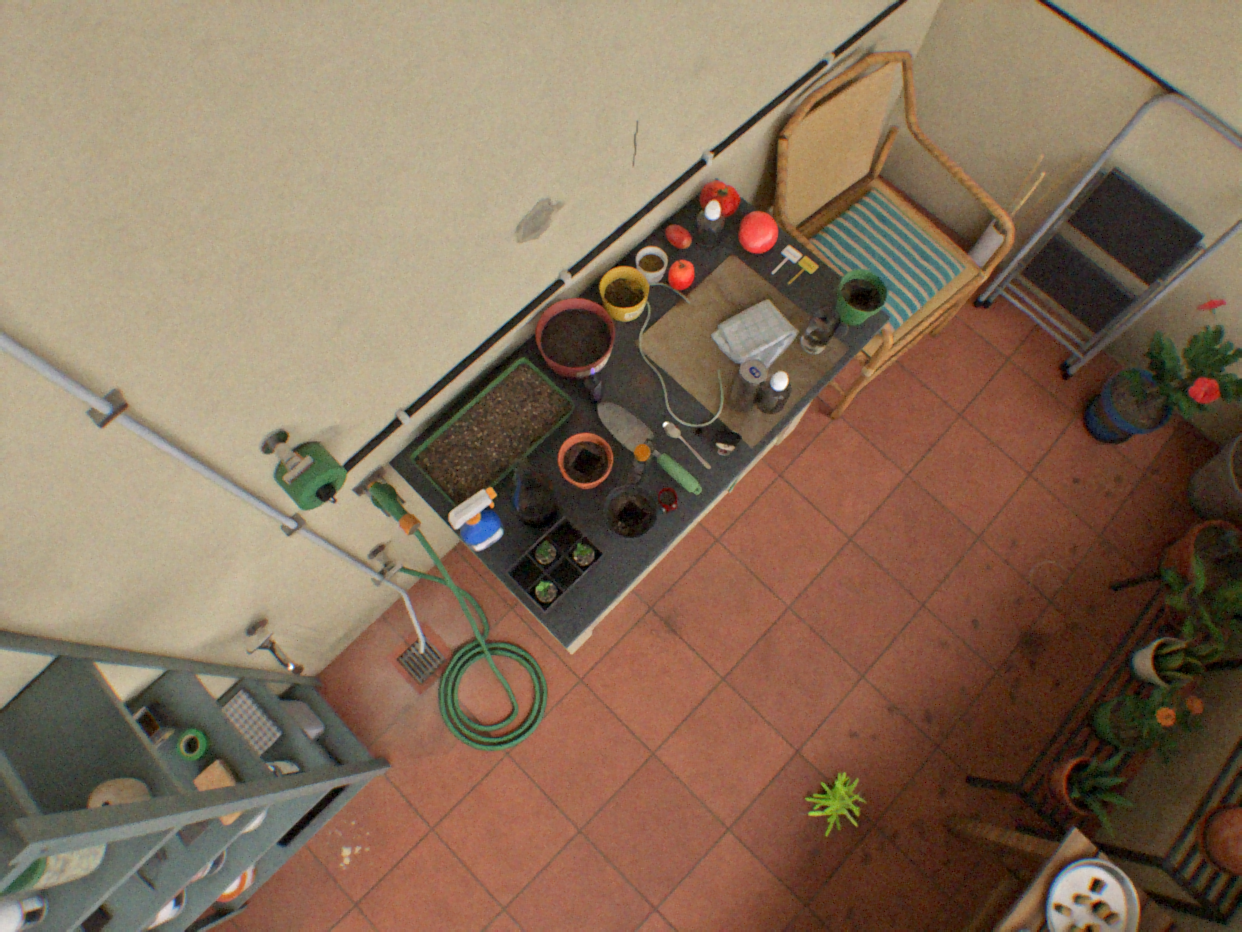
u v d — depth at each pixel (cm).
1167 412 232.3
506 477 160.8
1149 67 182.0
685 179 168.8
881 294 166.5
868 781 215.5
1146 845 187.2
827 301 174.4
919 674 225.2
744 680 224.8
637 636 228.8
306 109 82.8
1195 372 204.3
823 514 240.9
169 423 101.9
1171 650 183.0
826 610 231.3
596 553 155.4
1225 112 175.0
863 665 226.1
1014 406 253.0
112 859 107.7
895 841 210.2
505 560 155.2
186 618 142.2
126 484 103.4
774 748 218.6
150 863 137.8
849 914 204.1
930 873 207.4
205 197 80.9
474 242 127.8
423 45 88.8
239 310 97.3
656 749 218.5
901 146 265.6
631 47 120.4
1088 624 229.6
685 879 207.3
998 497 242.8
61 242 71.1
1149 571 234.9
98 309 80.1
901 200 231.7
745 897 205.8
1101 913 147.1
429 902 205.0
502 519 157.9
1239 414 233.3
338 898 205.0
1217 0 158.5
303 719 198.1
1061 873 149.9
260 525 139.7
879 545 237.7
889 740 219.2
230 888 188.4
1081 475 245.2
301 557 162.1
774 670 225.7
